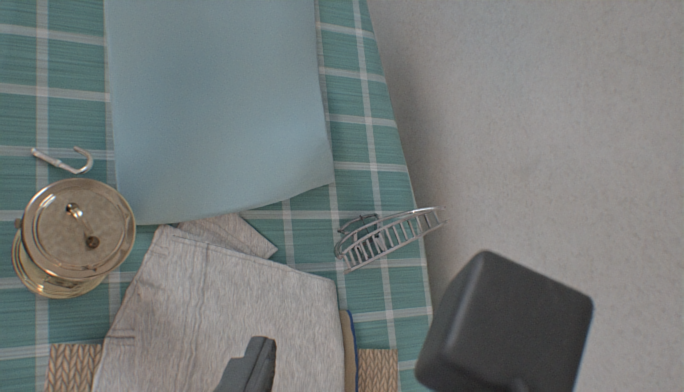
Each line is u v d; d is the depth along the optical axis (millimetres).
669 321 398
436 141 616
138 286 394
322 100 486
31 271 356
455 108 590
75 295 369
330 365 423
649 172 412
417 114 645
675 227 395
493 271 107
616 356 433
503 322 103
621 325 429
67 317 373
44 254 285
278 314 421
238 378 225
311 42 497
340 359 428
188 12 448
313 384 413
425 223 631
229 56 458
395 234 465
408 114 660
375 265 492
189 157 422
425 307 509
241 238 437
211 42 453
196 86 439
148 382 367
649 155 412
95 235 297
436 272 614
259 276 429
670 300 398
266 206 456
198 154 427
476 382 101
